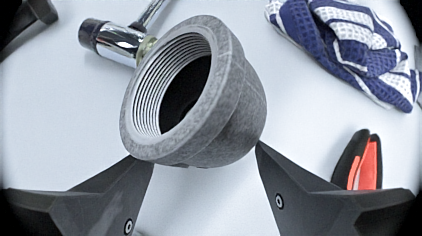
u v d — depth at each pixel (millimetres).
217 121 70
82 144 160
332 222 57
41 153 152
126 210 86
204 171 167
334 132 196
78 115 168
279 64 215
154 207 152
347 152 176
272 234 156
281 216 91
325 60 207
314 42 203
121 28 164
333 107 206
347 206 51
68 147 157
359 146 173
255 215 160
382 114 214
